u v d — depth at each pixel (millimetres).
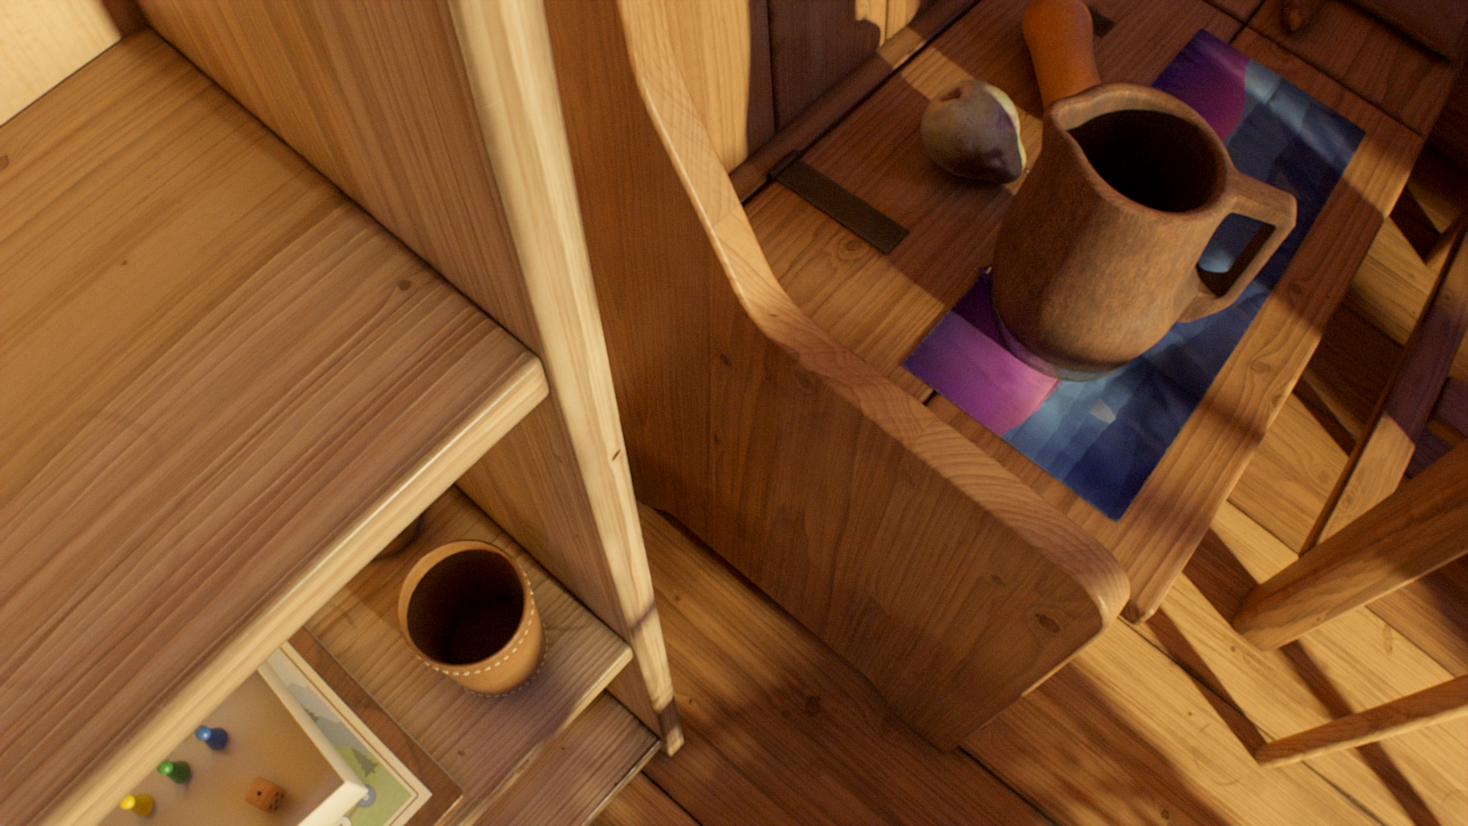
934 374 668
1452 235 1234
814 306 693
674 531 1104
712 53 645
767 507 834
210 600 263
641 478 1045
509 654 515
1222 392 665
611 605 543
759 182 745
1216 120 788
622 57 506
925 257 714
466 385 295
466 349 301
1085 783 976
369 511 277
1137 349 611
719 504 920
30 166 339
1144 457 640
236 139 343
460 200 254
